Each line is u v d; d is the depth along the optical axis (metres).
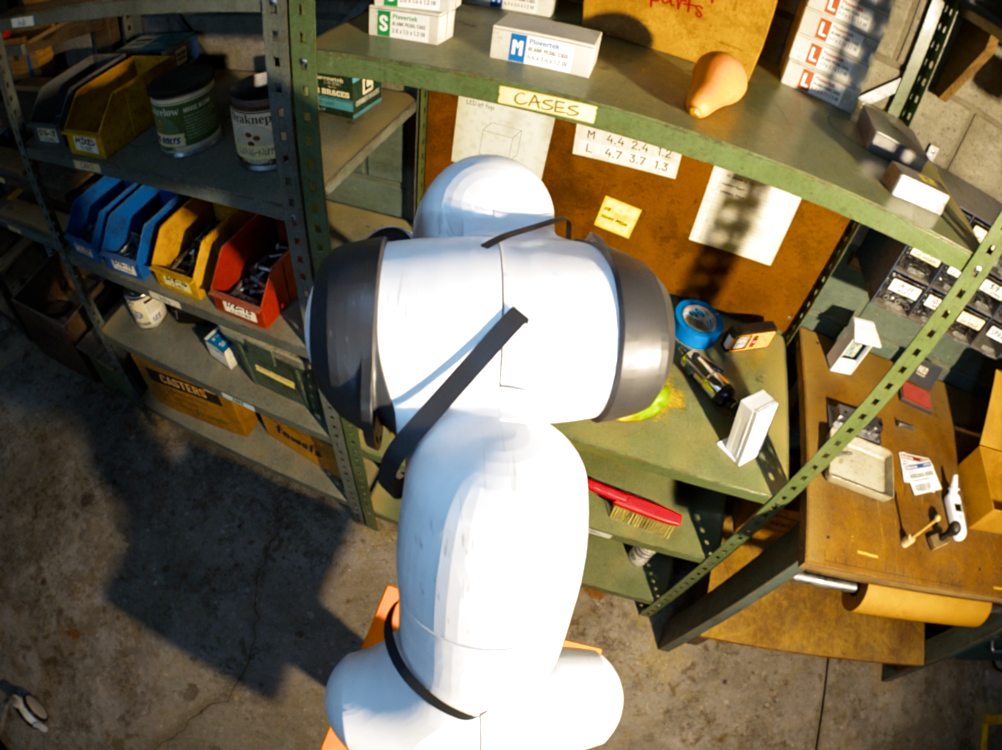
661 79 0.644
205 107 0.841
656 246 1.187
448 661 0.289
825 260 1.064
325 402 1.171
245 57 1.136
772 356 1.193
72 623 1.213
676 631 1.395
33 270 2.007
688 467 0.978
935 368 1.089
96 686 1.107
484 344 0.280
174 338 1.415
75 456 1.599
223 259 1.050
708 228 1.113
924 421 1.063
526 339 0.288
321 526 1.631
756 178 0.560
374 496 1.582
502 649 0.278
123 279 1.119
